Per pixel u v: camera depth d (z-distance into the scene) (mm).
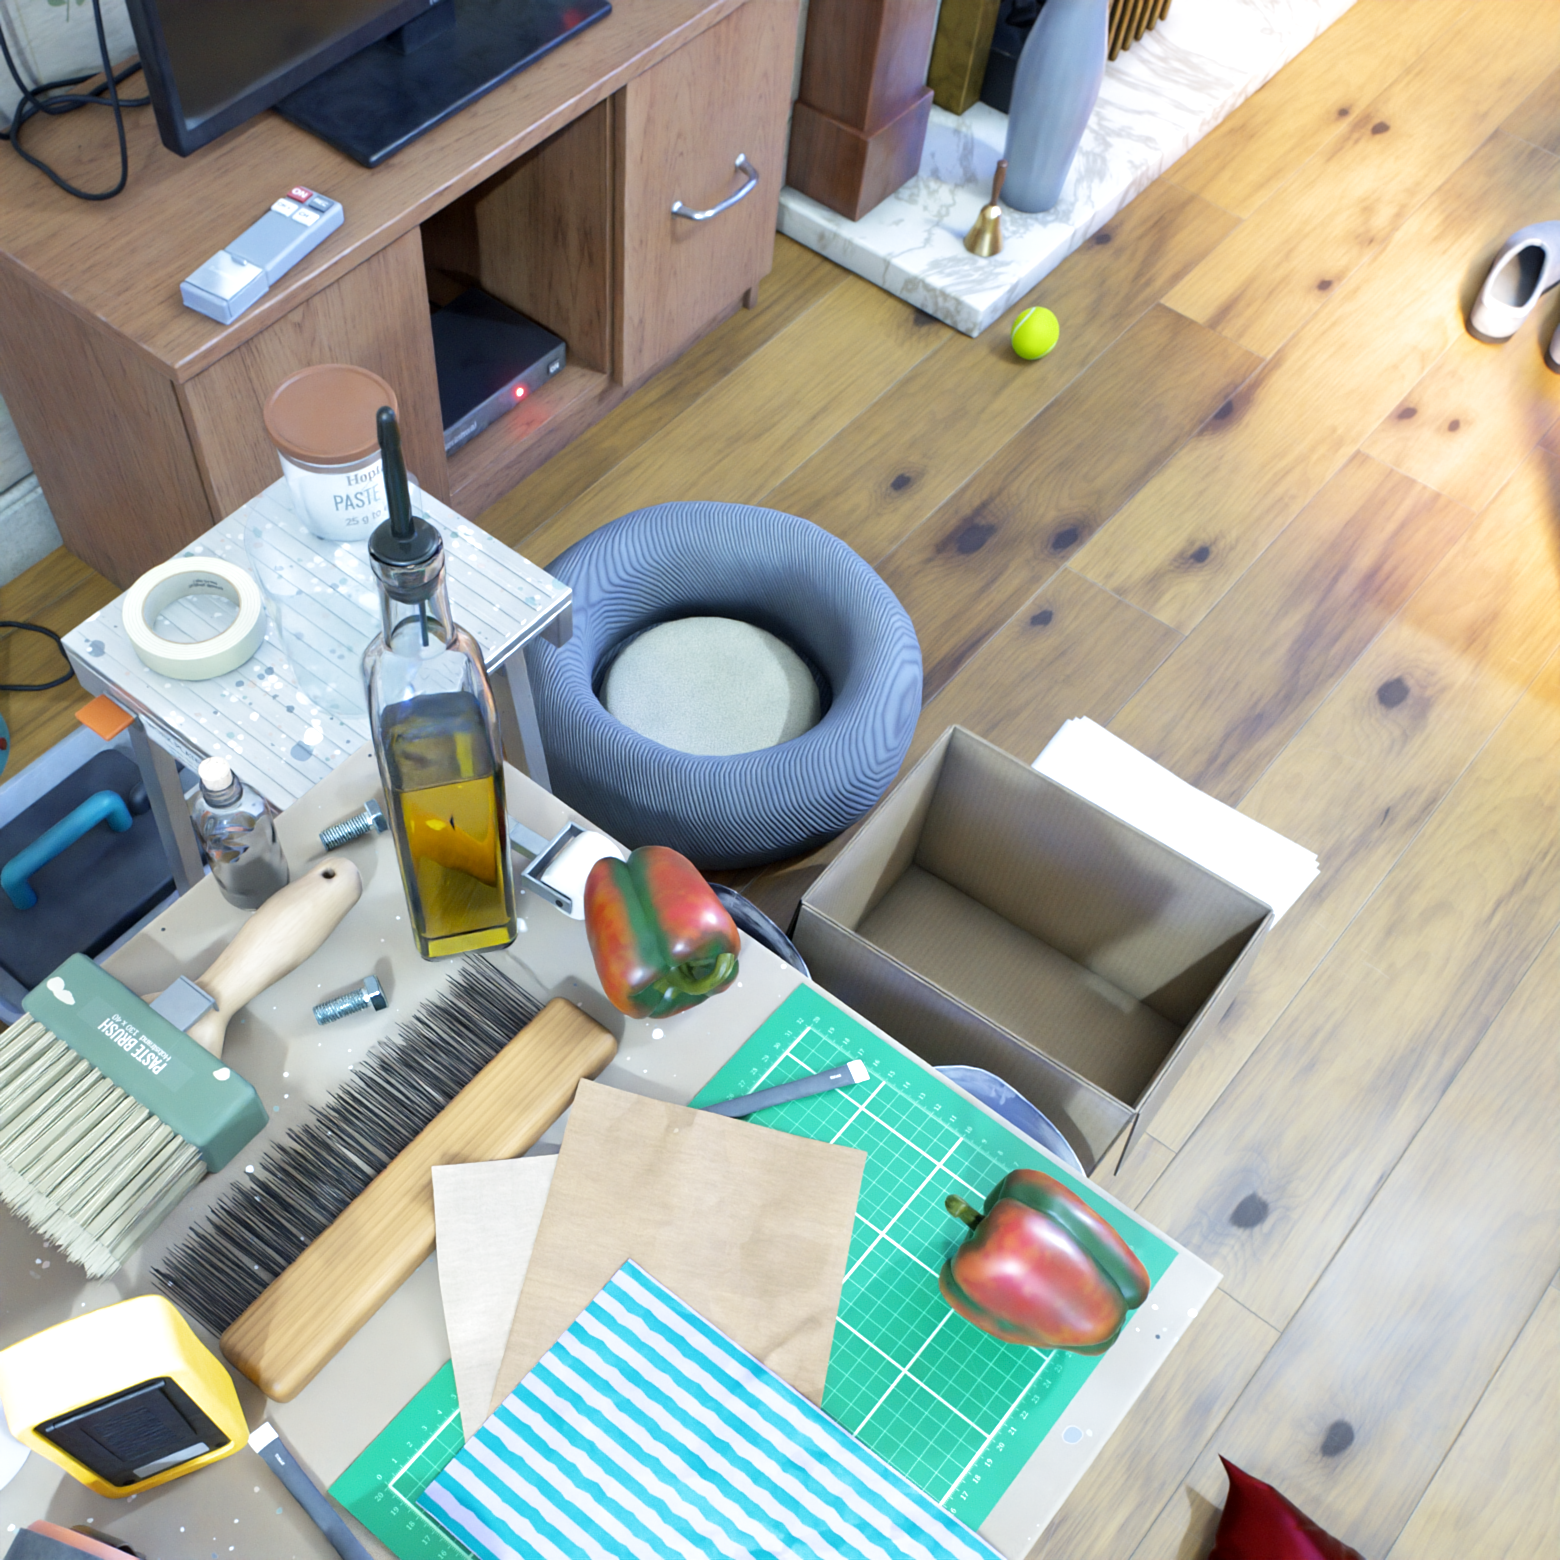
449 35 1608
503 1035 795
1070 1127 1408
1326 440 2083
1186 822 1787
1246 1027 1667
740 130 1862
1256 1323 1516
